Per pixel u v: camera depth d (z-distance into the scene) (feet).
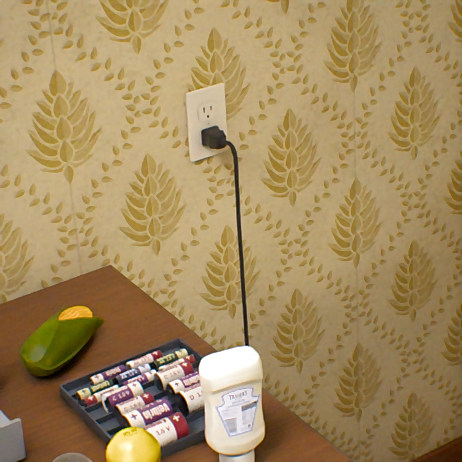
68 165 6.209
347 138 7.159
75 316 5.713
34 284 6.345
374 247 7.589
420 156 7.531
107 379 5.477
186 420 5.245
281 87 6.769
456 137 7.643
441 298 8.088
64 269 6.413
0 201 6.071
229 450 4.897
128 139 6.349
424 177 7.613
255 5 6.487
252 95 6.680
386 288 7.773
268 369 7.460
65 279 6.438
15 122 5.966
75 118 6.137
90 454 5.122
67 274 6.434
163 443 5.052
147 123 6.378
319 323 7.559
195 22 6.322
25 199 6.143
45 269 6.350
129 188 6.457
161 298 6.826
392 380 8.108
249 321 7.241
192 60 6.393
